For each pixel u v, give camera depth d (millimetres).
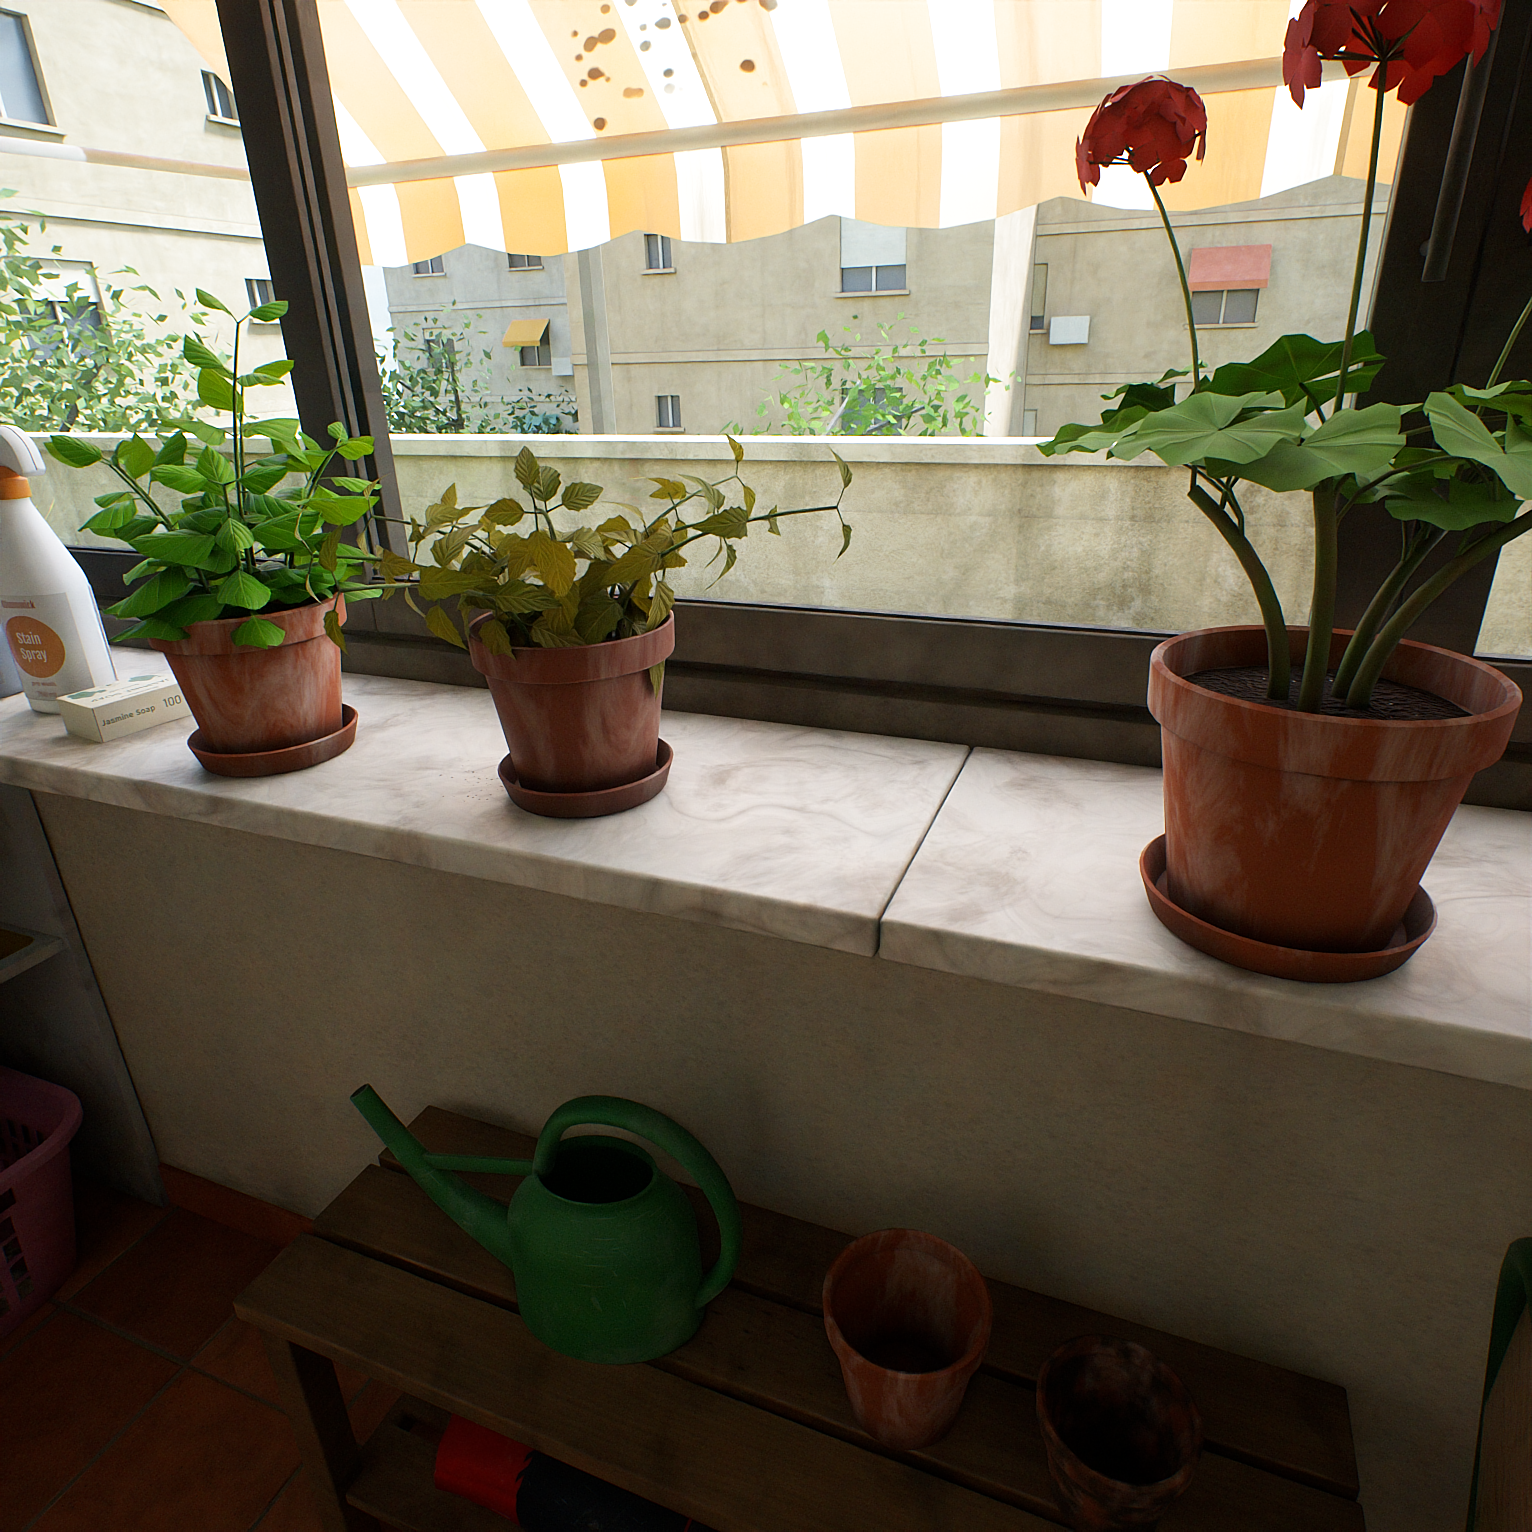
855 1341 868
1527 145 569
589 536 631
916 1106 953
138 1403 1300
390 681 1027
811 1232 1017
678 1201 886
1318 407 428
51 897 1369
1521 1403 497
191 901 1283
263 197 897
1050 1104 893
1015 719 801
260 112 866
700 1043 1031
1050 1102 893
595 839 680
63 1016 1483
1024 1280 985
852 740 839
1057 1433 724
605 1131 1142
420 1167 926
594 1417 846
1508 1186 761
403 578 1015
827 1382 869
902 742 832
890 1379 752
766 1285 961
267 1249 1518
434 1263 994
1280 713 453
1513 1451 486
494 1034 1152
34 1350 1374
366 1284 973
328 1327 931
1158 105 468
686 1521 957
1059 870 624
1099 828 676
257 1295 965
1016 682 803
